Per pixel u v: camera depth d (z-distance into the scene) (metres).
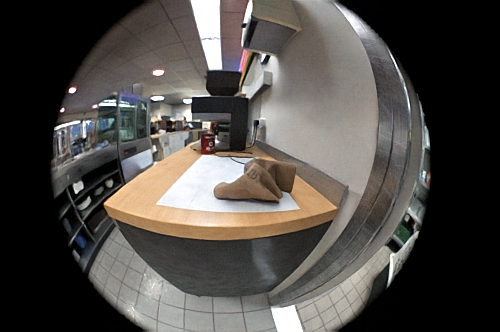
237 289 0.330
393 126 0.061
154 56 1.060
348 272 0.128
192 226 0.163
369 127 0.126
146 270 0.469
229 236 0.178
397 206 0.064
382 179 0.096
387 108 0.064
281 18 0.174
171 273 0.236
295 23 0.182
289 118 0.470
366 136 0.138
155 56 1.073
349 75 0.134
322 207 0.214
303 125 0.374
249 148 0.874
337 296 0.244
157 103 5.794
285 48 0.375
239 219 0.188
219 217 0.189
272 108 0.657
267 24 0.224
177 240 0.173
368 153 0.137
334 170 0.241
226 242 0.184
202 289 0.313
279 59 0.468
